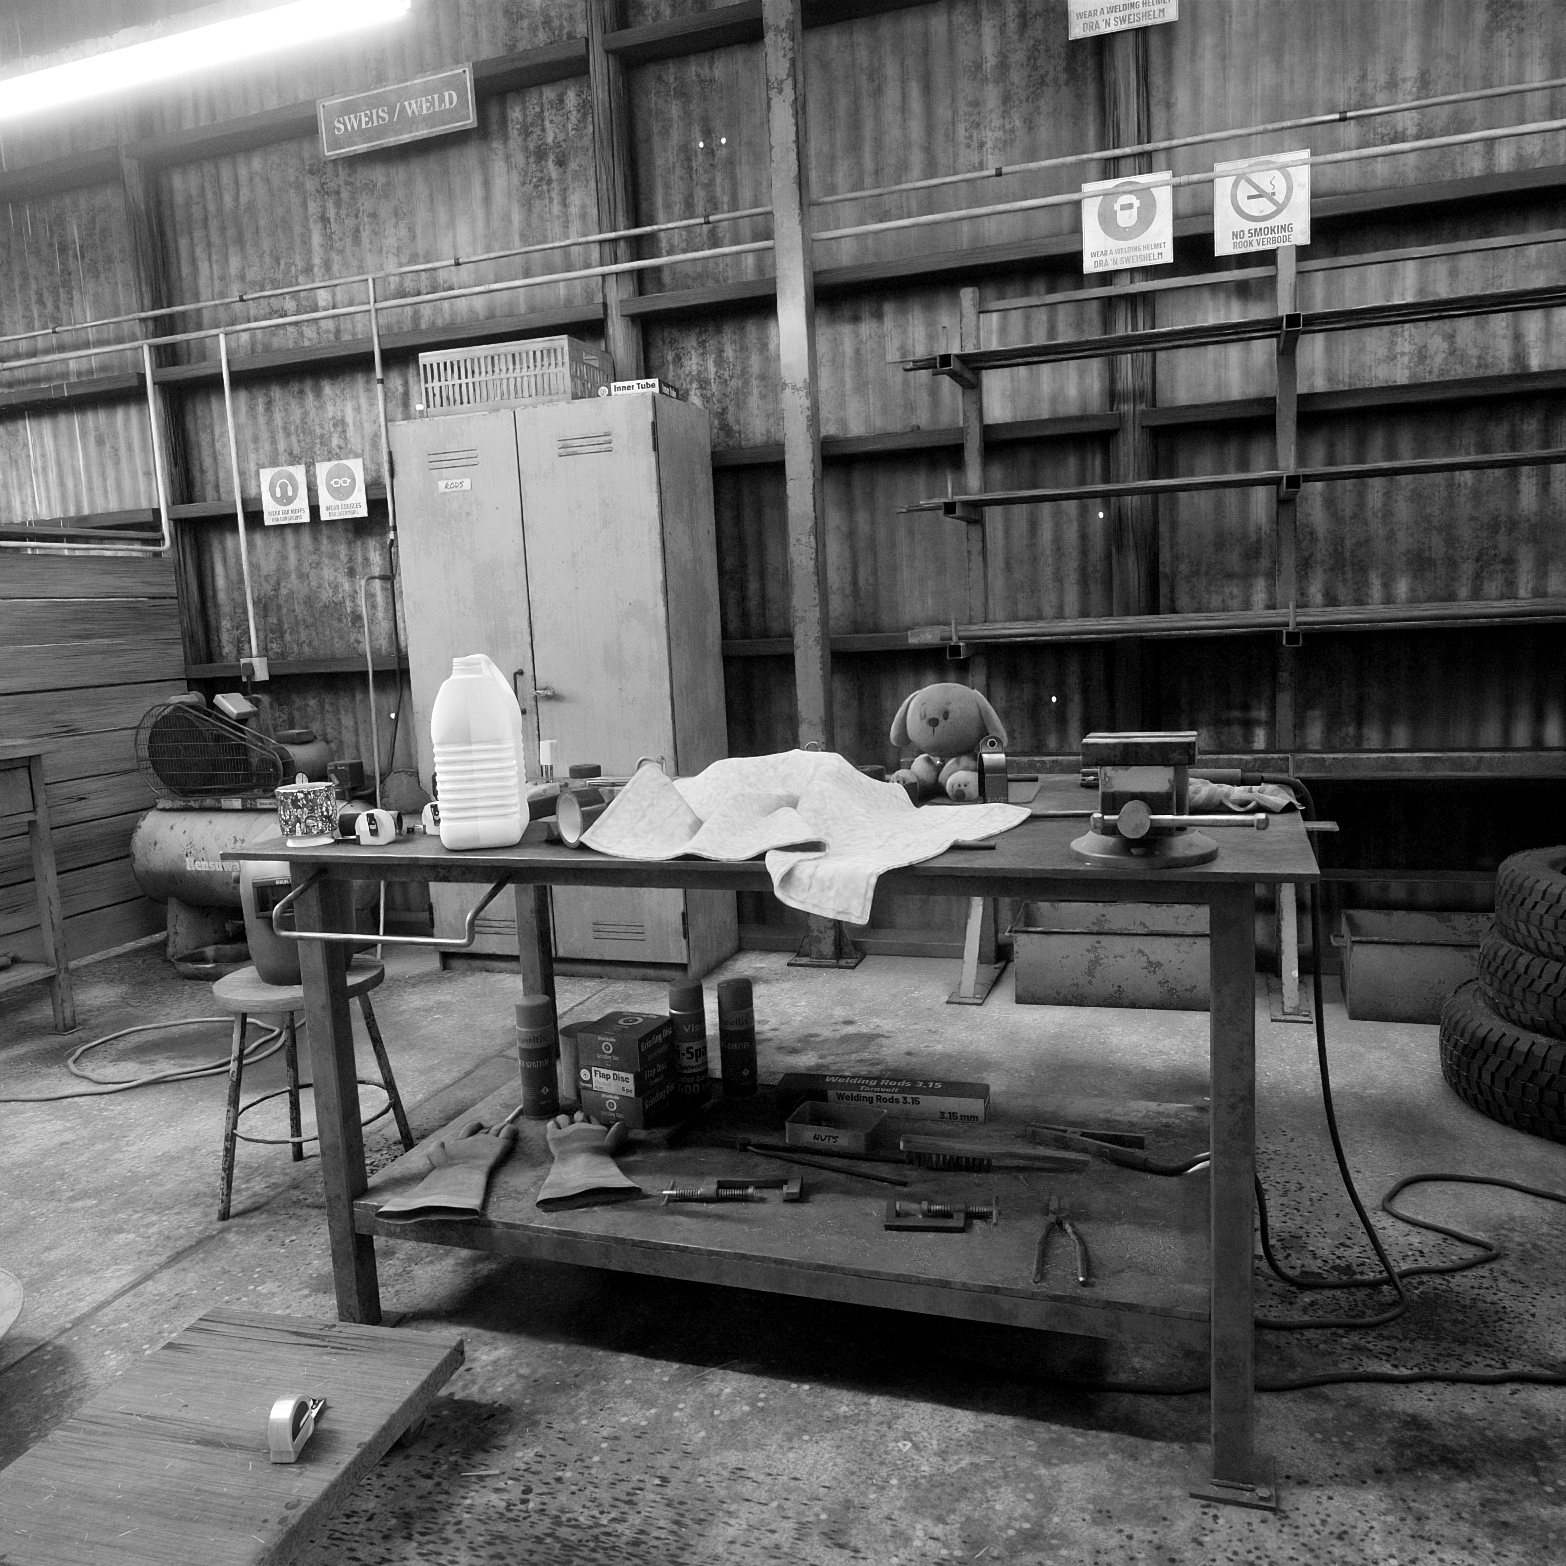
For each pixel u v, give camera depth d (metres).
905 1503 1.565
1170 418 3.523
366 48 4.352
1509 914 2.567
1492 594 3.463
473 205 4.302
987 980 3.695
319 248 4.532
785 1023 3.427
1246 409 3.455
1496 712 3.494
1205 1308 1.546
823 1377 1.834
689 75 4.002
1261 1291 1.997
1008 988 3.634
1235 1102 1.485
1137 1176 1.908
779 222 3.677
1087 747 1.427
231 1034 3.575
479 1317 2.040
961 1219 1.776
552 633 3.785
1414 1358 1.802
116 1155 2.763
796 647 3.847
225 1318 1.840
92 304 4.896
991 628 3.526
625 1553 1.503
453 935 4.062
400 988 3.948
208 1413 1.614
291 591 4.804
